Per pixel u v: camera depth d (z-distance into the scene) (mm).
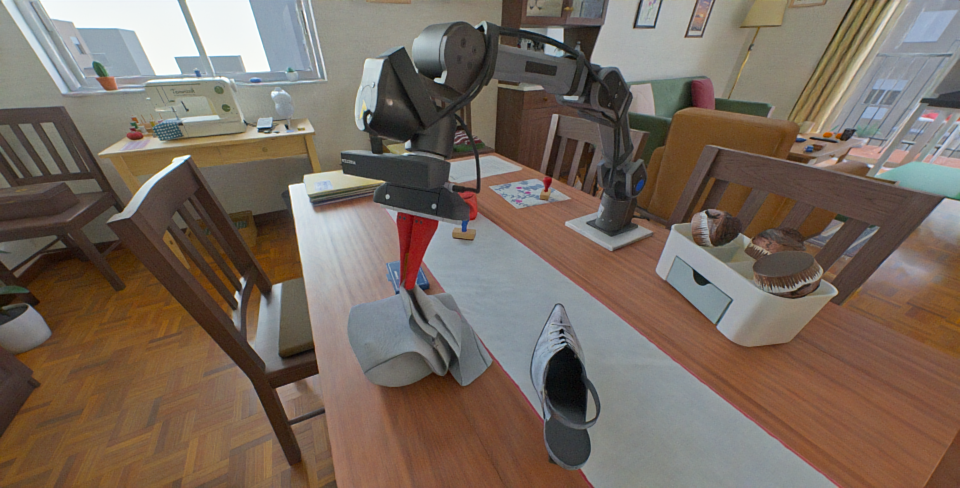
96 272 1948
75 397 1240
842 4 3320
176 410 1190
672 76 3796
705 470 342
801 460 349
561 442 312
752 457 352
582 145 1207
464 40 323
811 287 398
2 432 1122
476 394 421
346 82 2291
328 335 511
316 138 2384
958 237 2170
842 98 3534
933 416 389
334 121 2382
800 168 705
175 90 1655
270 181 2387
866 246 625
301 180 2483
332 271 659
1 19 1513
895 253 2015
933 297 1664
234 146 1758
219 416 1168
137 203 568
